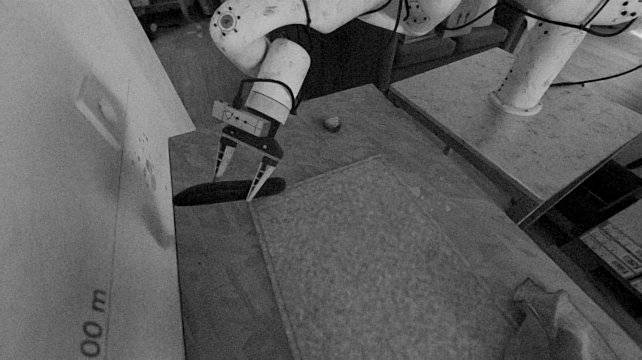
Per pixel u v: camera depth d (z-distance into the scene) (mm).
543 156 543
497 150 556
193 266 439
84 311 222
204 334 375
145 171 446
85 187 280
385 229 475
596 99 672
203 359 356
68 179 259
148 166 469
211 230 482
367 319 382
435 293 404
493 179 552
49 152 246
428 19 461
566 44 510
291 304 396
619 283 1212
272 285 414
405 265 432
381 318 382
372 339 366
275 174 567
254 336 373
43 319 185
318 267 432
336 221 486
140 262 335
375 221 486
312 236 467
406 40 1845
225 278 426
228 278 426
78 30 384
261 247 455
